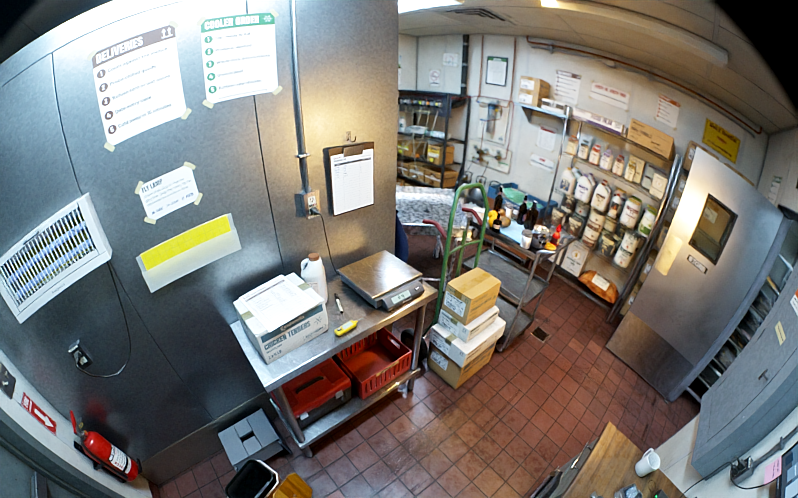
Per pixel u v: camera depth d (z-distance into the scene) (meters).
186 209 0.864
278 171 1.005
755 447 0.382
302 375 1.622
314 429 1.594
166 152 0.688
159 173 0.716
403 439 1.812
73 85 0.299
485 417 1.897
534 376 2.112
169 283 0.978
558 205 2.803
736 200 0.733
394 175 1.357
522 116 2.497
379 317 1.297
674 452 1.074
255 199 1.021
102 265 0.740
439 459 1.713
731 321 1.082
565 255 2.794
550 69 1.855
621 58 1.175
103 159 0.544
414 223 2.293
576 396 1.964
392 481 1.627
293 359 1.142
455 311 1.747
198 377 1.323
